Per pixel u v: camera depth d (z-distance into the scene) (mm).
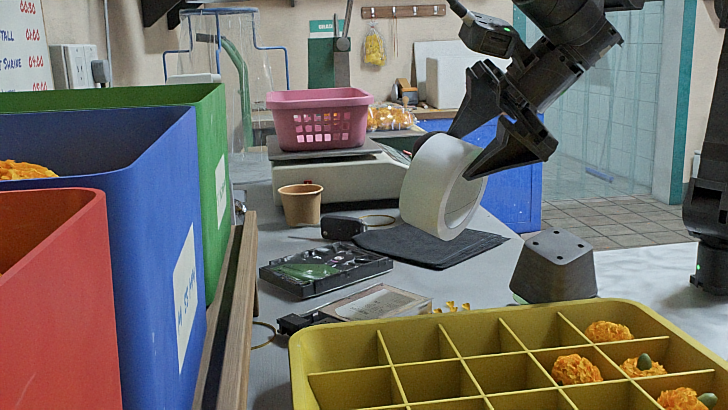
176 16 2264
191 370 361
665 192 4275
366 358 597
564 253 637
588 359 556
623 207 4230
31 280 129
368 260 850
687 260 968
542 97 660
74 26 1192
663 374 527
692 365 531
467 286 802
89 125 431
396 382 507
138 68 1732
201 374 401
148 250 243
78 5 1226
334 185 1152
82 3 1254
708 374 505
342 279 806
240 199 1034
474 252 914
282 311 749
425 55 3766
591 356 555
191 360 362
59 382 143
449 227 710
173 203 312
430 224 688
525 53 659
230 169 1562
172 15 2261
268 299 785
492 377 546
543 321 621
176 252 317
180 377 317
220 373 374
